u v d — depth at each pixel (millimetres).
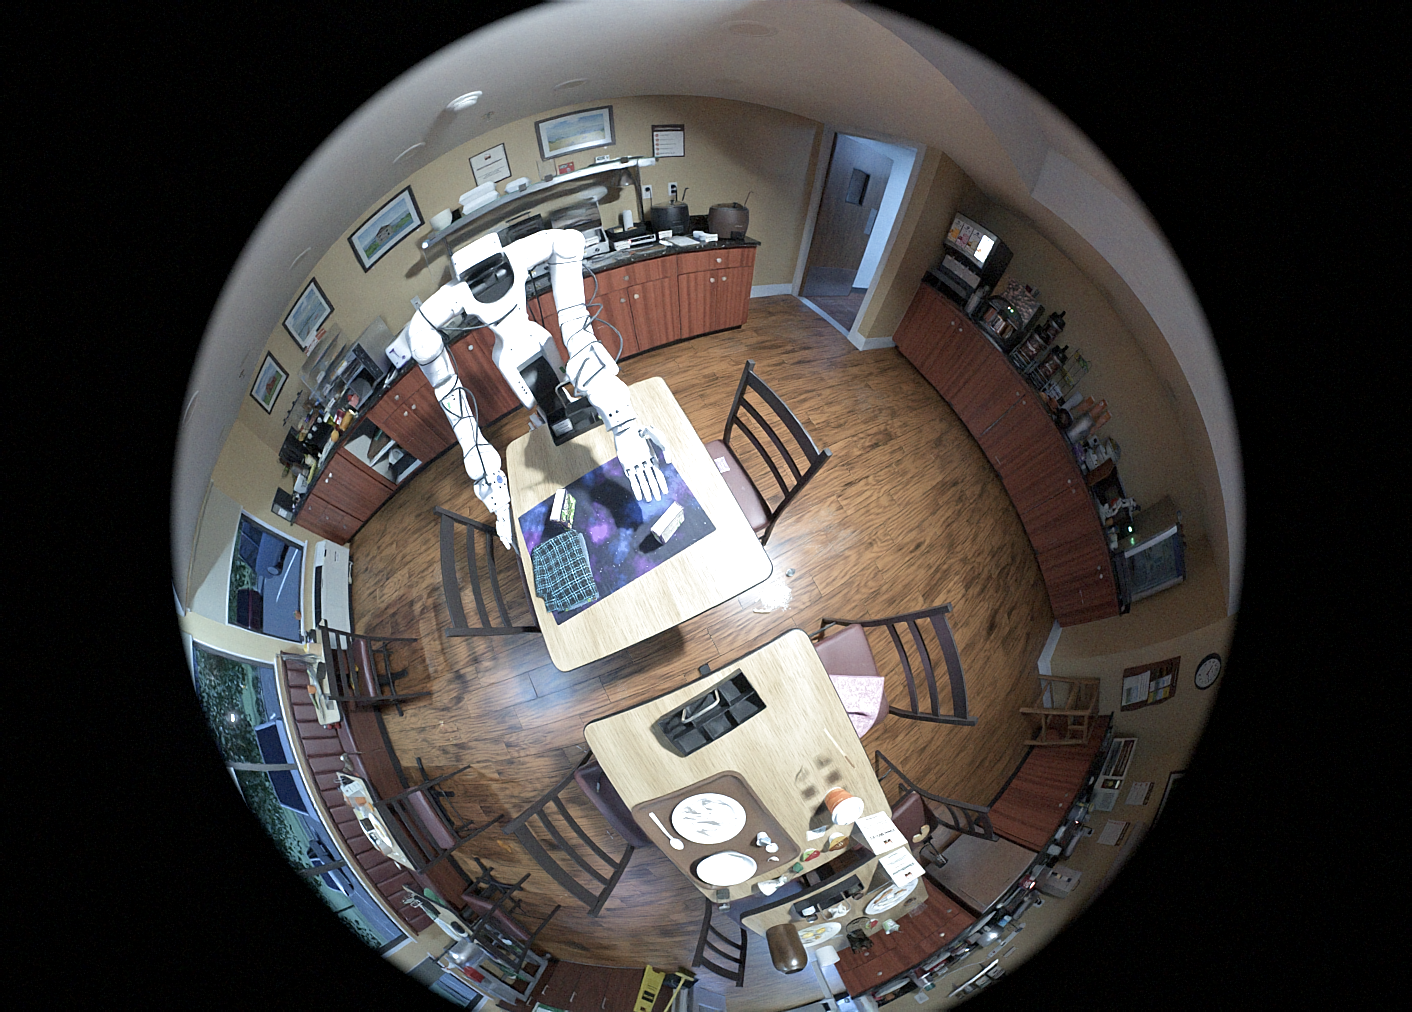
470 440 623
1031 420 1102
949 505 1573
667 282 1405
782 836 402
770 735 526
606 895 284
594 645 592
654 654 1253
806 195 1308
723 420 1730
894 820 542
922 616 607
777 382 1876
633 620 617
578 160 622
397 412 1024
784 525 1493
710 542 686
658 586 646
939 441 1778
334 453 728
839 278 2285
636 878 711
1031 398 1027
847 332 2223
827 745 510
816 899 265
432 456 1510
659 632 609
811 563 1423
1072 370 685
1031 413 1078
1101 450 585
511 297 472
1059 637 1015
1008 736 904
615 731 520
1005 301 841
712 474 751
